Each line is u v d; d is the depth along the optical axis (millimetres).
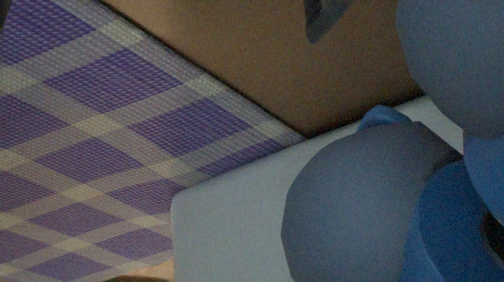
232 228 268
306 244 102
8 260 328
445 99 85
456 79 82
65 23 204
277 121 256
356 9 212
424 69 85
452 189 100
